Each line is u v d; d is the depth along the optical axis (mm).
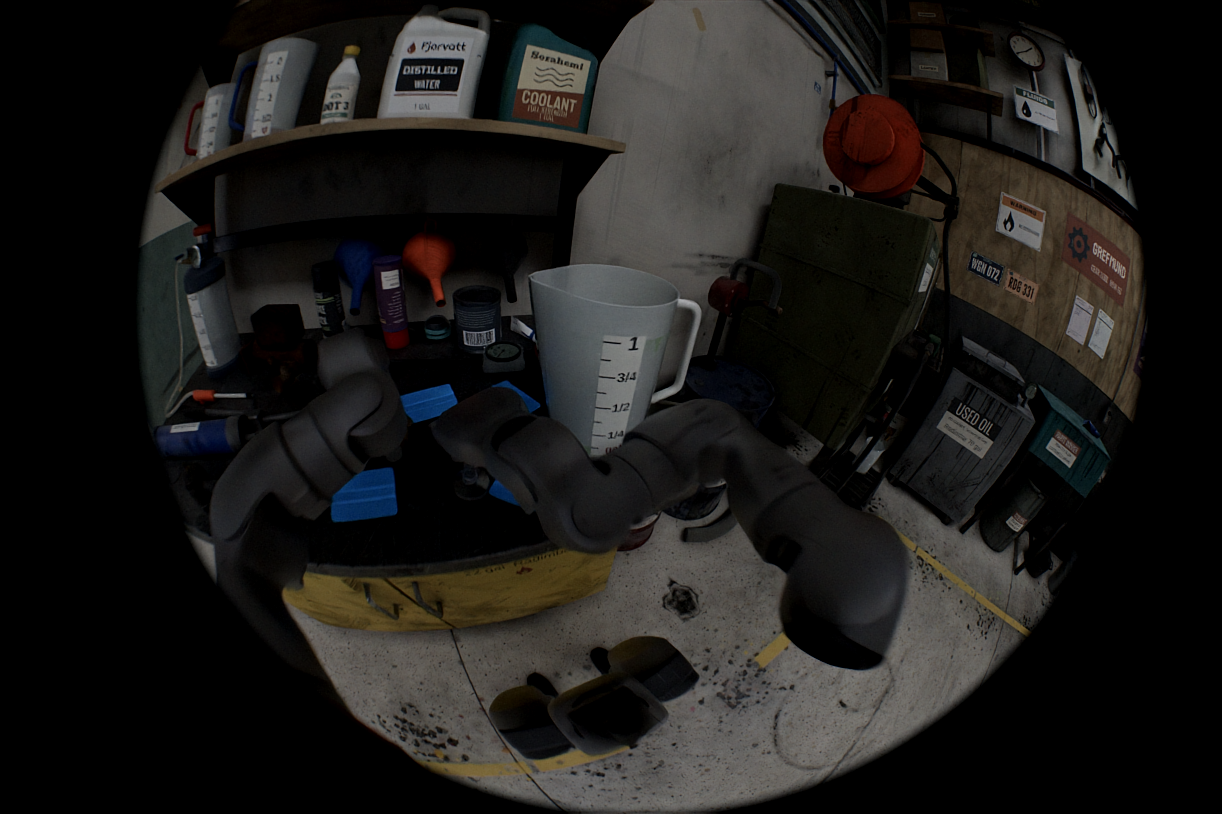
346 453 114
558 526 150
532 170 716
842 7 908
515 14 440
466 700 245
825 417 948
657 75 760
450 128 353
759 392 1048
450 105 383
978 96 795
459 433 199
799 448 1676
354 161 455
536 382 554
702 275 1189
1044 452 440
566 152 616
